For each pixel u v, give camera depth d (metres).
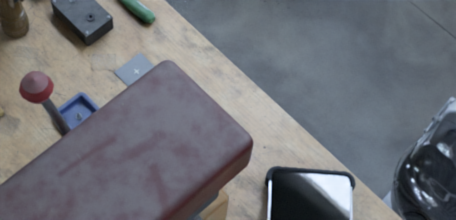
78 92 1.435
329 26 2.614
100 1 1.526
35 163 0.775
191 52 1.485
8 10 1.409
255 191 1.367
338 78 2.527
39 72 0.760
